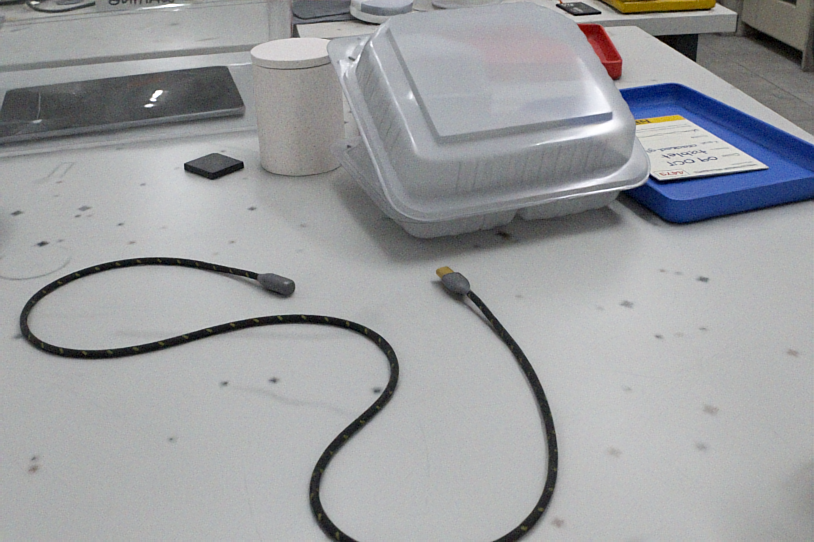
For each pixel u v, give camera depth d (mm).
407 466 497
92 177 866
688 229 735
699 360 575
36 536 456
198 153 911
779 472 482
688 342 593
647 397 543
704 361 574
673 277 668
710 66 3987
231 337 614
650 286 657
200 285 677
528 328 614
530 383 560
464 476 488
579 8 1474
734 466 488
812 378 554
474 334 609
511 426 524
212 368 583
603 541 444
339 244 728
